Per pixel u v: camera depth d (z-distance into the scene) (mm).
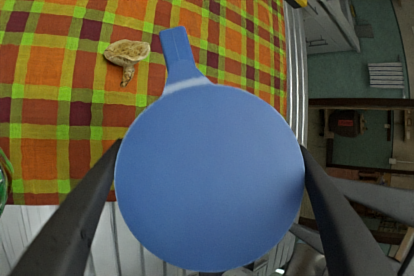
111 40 298
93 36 279
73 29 257
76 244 64
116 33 301
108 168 98
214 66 434
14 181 214
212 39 428
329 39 1489
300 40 703
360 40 1536
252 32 512
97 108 294
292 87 648
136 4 316
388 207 106
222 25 444
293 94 652
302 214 2899
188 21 387
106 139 304
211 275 420
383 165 2674
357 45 1463
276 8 591
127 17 309
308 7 1096
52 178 253
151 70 347
